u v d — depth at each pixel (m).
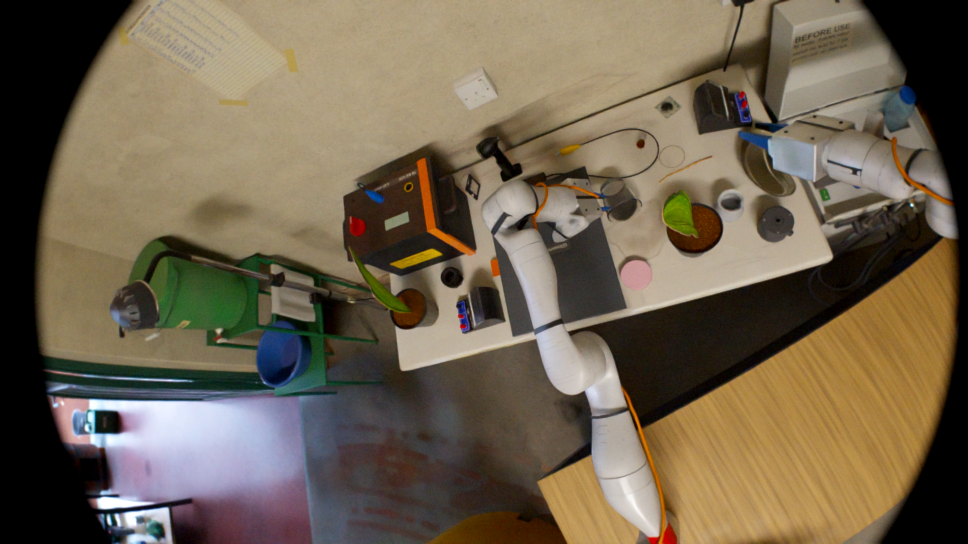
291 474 2.230
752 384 0.900
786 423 0.853
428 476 1.895
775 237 0.869
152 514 2.453
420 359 1.213
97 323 1.256
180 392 2.029
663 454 0.944
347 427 2.139
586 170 1.113
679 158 1.033
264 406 2.423
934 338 0.750
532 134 1.233
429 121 1.095
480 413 1.860
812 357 0.859
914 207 0.790
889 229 1.169
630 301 1.009
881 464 0.749
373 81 0.925
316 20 0.742
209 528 2.432
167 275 1.226
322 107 0.967
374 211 1.096
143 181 1.049
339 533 2.023
